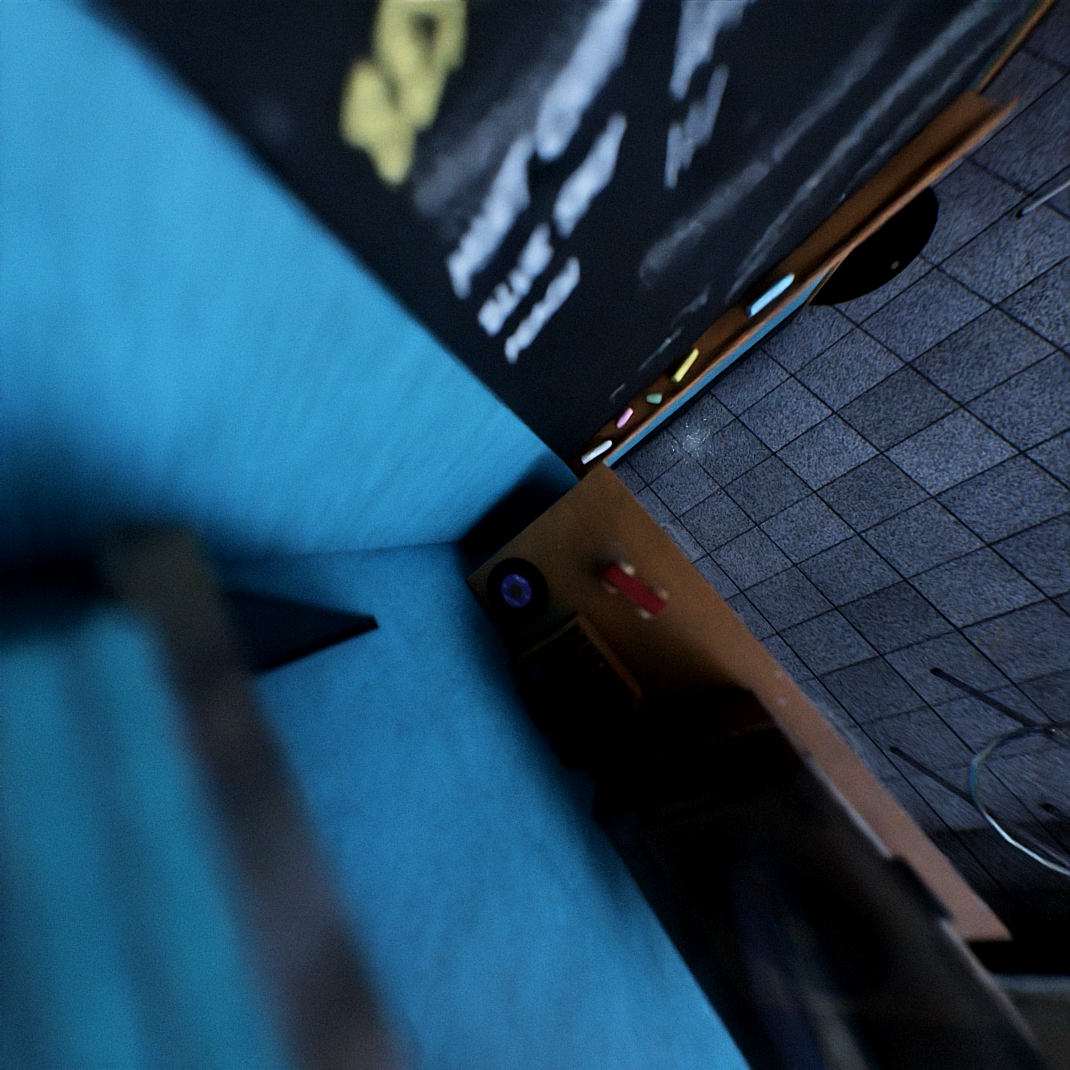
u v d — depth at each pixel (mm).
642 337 471
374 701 384
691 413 1109
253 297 175
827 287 895
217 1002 66
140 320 157
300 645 335
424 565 645
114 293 145
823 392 936
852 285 871
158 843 72
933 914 302
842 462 930
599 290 329
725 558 1100
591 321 364
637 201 265
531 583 633
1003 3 329
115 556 109
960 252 787
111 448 195
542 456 661
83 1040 55
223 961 70
